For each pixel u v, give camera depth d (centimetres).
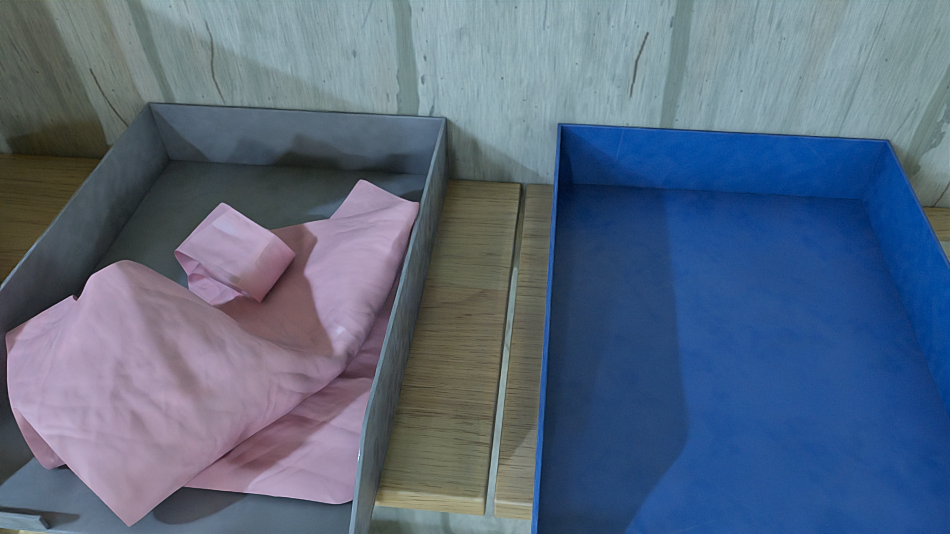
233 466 43.3
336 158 63.8
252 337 44.1
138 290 43.1
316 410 46.0
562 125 59.0
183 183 63.6
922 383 47.5
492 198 62.2
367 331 48.0
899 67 52.8
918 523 40.7
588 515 41.3
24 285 48.6
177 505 42.1
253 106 61.4
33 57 60.4
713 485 42.5
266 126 62.3
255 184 63.3
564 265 55.7
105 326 41.4
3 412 46.8
